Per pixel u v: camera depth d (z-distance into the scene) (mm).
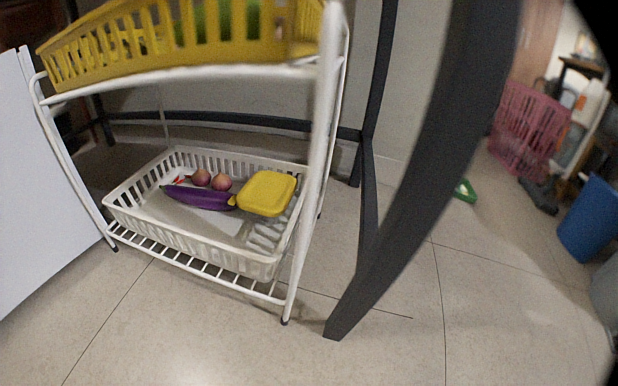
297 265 231
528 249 405
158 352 323
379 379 274
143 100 785
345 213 550
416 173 121
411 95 447
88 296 393
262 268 301
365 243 269
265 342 337
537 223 478
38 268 372
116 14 132
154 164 497
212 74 132
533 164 624
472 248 437
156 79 148
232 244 393
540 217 500
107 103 862
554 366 173
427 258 432
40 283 384
